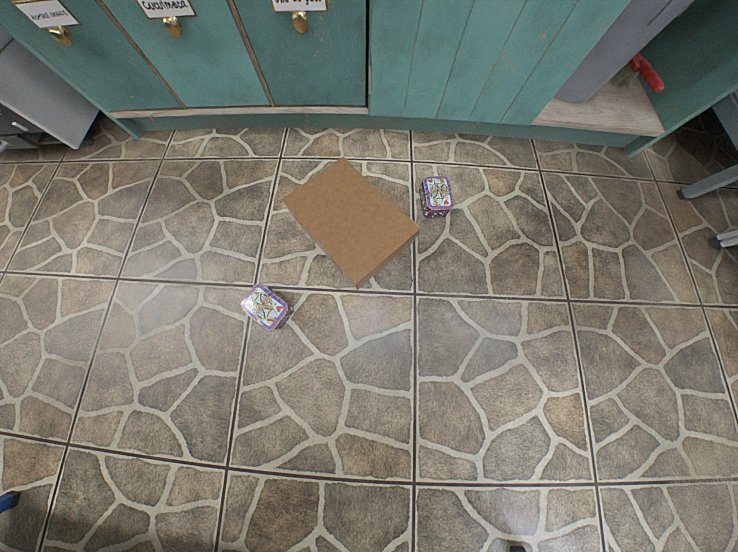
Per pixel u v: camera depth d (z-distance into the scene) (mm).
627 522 382
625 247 543
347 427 442
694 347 471
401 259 539
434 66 431
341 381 466
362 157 625
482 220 567
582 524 385
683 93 491
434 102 507
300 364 477
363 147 636
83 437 435
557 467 413
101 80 482
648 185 597
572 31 352
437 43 391
